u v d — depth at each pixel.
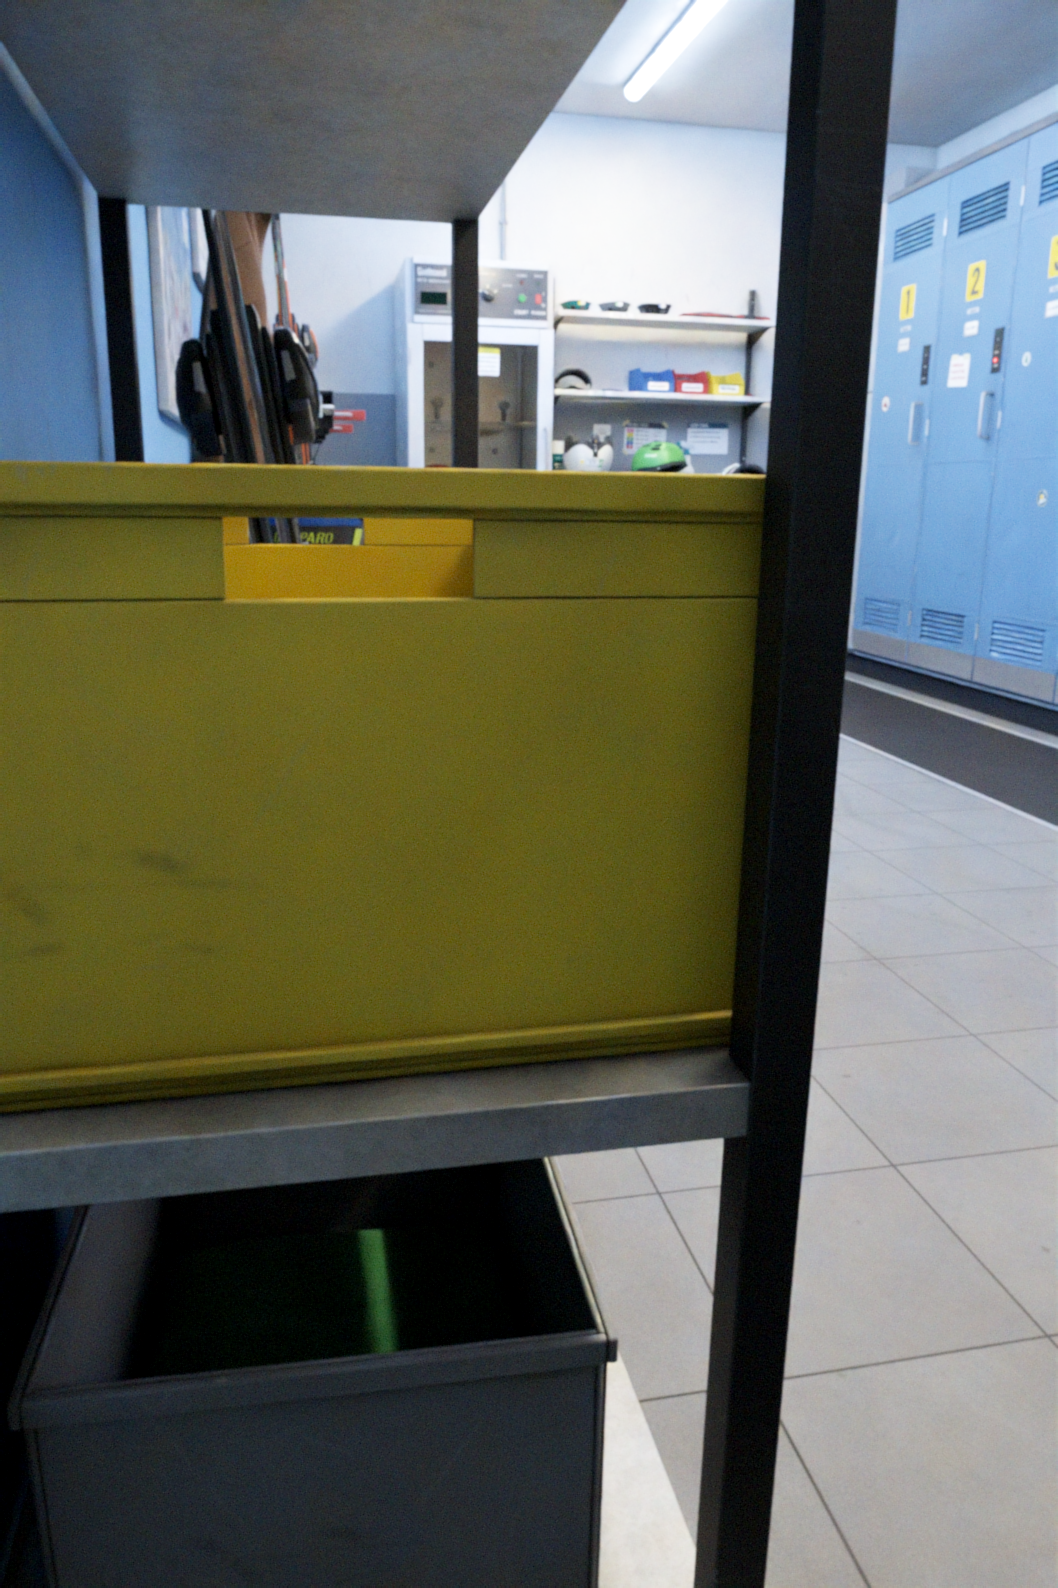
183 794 0.465
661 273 5.309
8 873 0.457
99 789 0.457
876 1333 1.092
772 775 0.482
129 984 0.480
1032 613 4.014
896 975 1.934
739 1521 0.584
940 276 4.485
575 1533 0.617
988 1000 1.840
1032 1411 0.997
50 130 1.057
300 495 0.440
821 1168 1.366
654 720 0.503
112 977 0.477
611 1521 0.725
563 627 0.484
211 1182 0.476
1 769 0.446
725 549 0.491
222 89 0.885
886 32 0.414
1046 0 3.807
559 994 0.527
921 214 4.597
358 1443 0.577
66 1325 0.610
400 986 0.508
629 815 0.512
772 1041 0.513
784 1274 0.549
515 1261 0.877
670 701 0.503
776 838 0.488
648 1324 1.101
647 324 5.193
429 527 1.012
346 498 0.445
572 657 0.488
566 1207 0.690
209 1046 0.495
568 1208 0.689
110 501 0.426
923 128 5.148
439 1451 0.587
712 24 4.069
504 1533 0.608
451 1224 0.933
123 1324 0.761
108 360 1.253
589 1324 0.606
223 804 0.470
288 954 0.492
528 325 4.709
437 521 1.012
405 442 4.835
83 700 0.447
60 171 1.101
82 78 0.863
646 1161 1.376
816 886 0.498
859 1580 0.836
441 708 0.480
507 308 4.672
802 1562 0.851
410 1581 0.605
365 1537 0.593
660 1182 1.333
